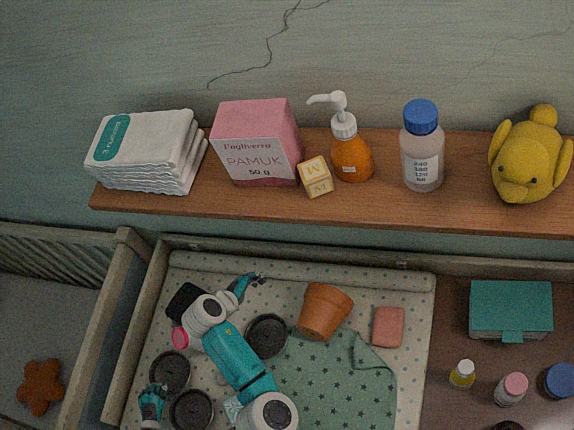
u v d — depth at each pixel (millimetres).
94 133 961
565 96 622
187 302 1178
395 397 999
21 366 1723
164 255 1303
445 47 606
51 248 1586
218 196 777
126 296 1340
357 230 1087
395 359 1042
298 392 1057
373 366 1016
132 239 1335
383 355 1053
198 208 775
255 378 783
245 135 664
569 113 646
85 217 1358
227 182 787
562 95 622
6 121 987
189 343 1014
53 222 1454
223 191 780
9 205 1418
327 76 701
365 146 679
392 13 580
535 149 538
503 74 620
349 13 595
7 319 1853
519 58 589
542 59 580
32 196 1314
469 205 663
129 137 776
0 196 1372
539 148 539
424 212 675
